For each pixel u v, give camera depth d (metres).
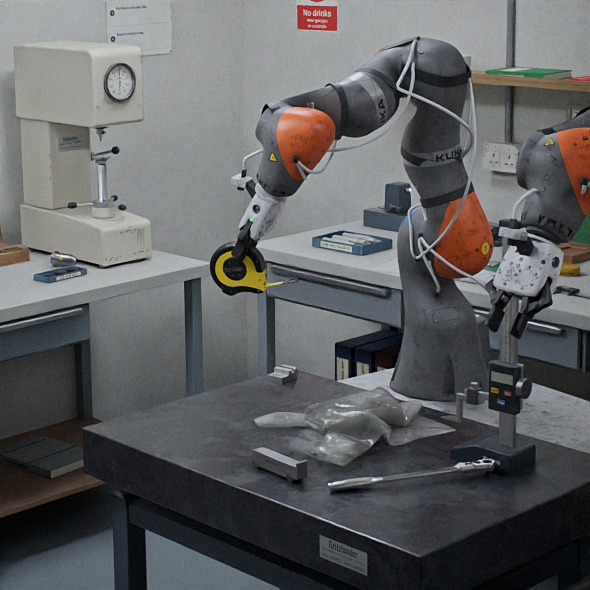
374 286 4.455
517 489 2.736
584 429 3.352
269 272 4.789
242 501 2.773
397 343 4.994
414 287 3.609
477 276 4.264
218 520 2.832
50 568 4.610
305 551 2.665
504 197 4.911
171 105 5.529
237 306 5.890
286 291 4.743
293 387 3.356
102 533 4.865
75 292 4.464
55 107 4.807
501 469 2.809
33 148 4.956
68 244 4.863
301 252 4.699
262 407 3.224
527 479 2.784
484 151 4.889
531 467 2.843
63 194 4.952
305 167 3.242
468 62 4.828
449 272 3.539
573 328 3.952
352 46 5.308
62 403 5.378
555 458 2.887
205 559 4.651
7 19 5.007
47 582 4.513
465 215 3.490
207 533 2.937
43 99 4.849
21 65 4.912
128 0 5.328
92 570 4.590
